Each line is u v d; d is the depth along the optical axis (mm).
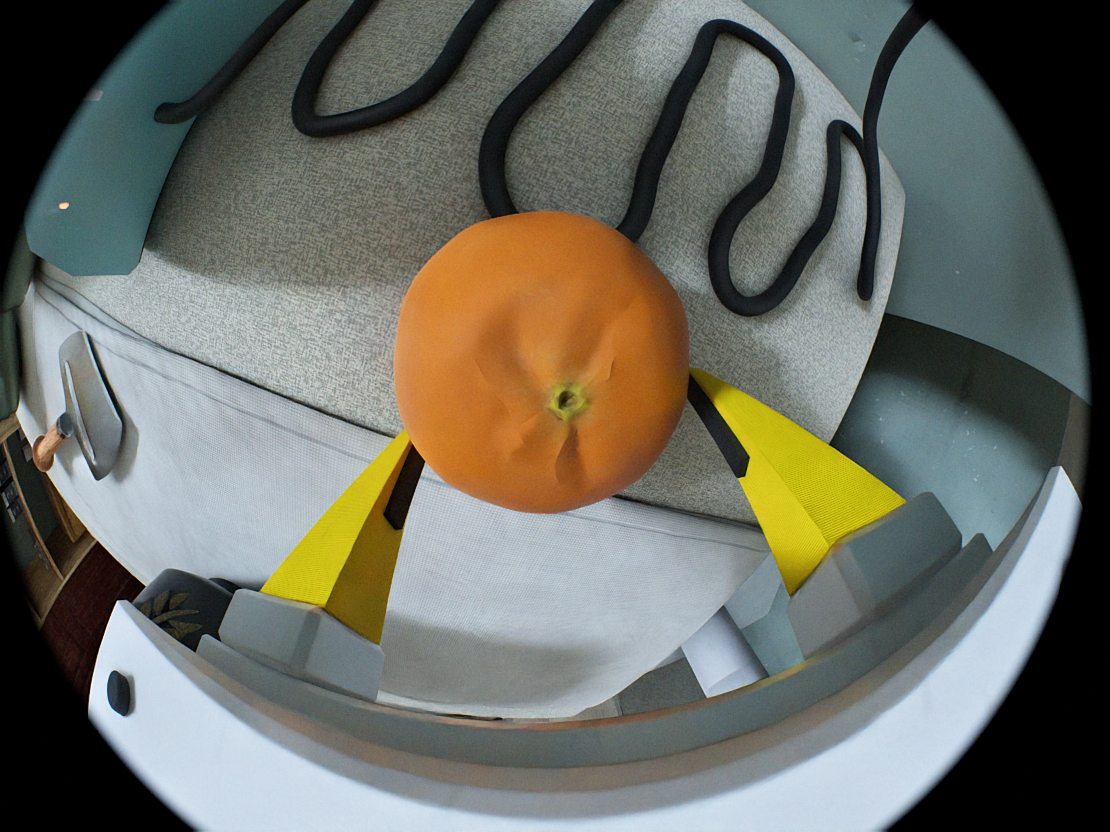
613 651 167
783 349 111
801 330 109
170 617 57
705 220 89
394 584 122
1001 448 251
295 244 75
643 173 77
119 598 635
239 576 112
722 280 91
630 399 51
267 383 87
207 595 81
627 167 81
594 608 144
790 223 92
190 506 95
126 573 792
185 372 76
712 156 81
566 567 129
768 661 744
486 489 55
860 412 799
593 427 51
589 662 169
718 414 61
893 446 646
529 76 62
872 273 86
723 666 314
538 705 193
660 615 158
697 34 58
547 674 169
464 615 134
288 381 88
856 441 789
